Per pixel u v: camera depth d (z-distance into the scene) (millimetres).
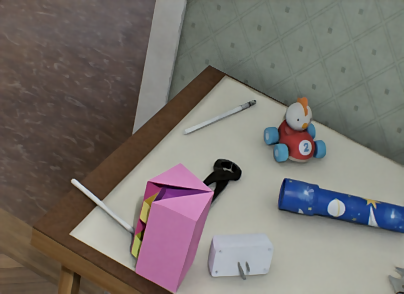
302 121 1948
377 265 1817
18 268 2775
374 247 1848
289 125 1963
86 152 3145
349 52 2023
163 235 1637
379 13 1955
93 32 3584
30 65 3394
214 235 1724
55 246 1734
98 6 3699
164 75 2253
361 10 1971
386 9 1945
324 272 1782
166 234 1634
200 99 2059
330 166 1984
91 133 3211
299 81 2107
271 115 2062
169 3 2163
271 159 1968
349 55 2025
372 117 2061
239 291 1716
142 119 2339
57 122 3218
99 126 3241
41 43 3487
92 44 3534
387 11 1945
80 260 1719
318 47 2051
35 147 3120
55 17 3606
